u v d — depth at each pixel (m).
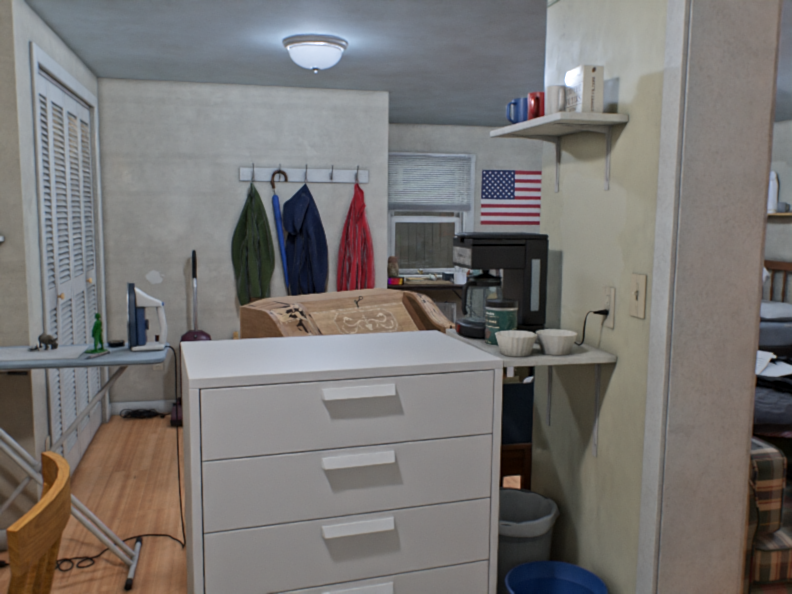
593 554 2.189
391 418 1.837
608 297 2.065
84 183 4.391
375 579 1.877
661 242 1.794
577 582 2.183
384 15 3.130
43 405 3.157
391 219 7.220
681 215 1.748
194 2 2.961
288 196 5.087
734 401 1.847
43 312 3.170
